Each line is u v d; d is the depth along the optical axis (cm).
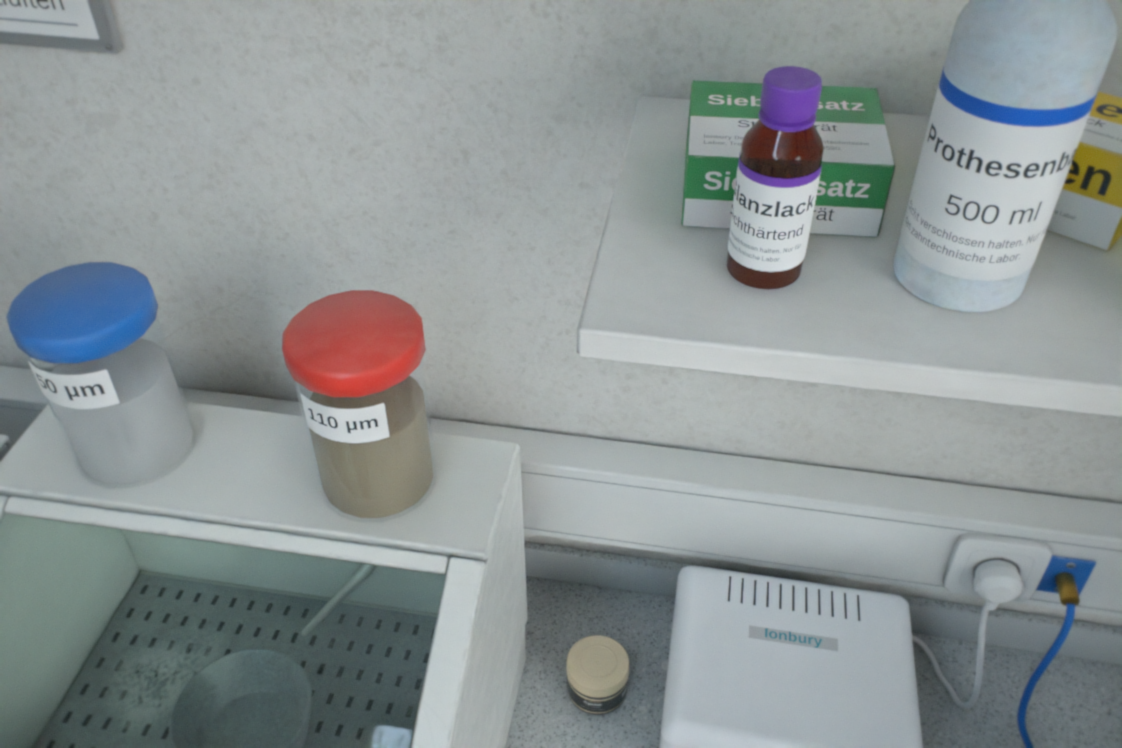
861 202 61.9
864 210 62.3
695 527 102.0
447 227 90.2
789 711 89.6
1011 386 54.2
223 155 89.6
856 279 60.3
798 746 87.4
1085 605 99.0
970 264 55.6
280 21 80.4
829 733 88.1
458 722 78.0
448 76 80.8
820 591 99.1
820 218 63.0
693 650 94.3
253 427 92.8
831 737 87.8
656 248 62.9
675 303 58.8
